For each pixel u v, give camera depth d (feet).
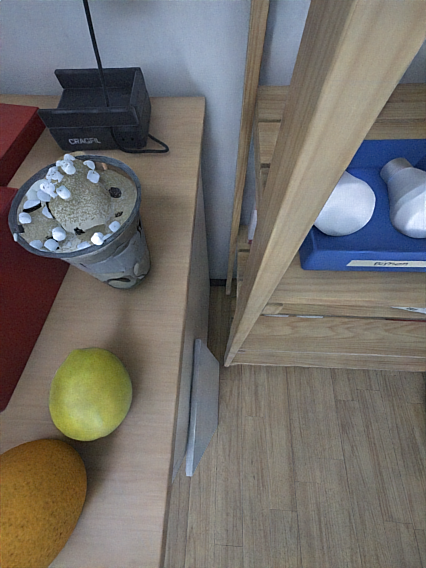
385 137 1.094
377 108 0.233
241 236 2.364
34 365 0.779
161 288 0.882
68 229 0.546
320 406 3.231
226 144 1.685
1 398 0.706
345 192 0.718
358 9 0.176
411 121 1.157
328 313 2.027
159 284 0.889
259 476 2.935
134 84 1.074
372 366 3.060
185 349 1.288
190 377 1.566
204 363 1.902
